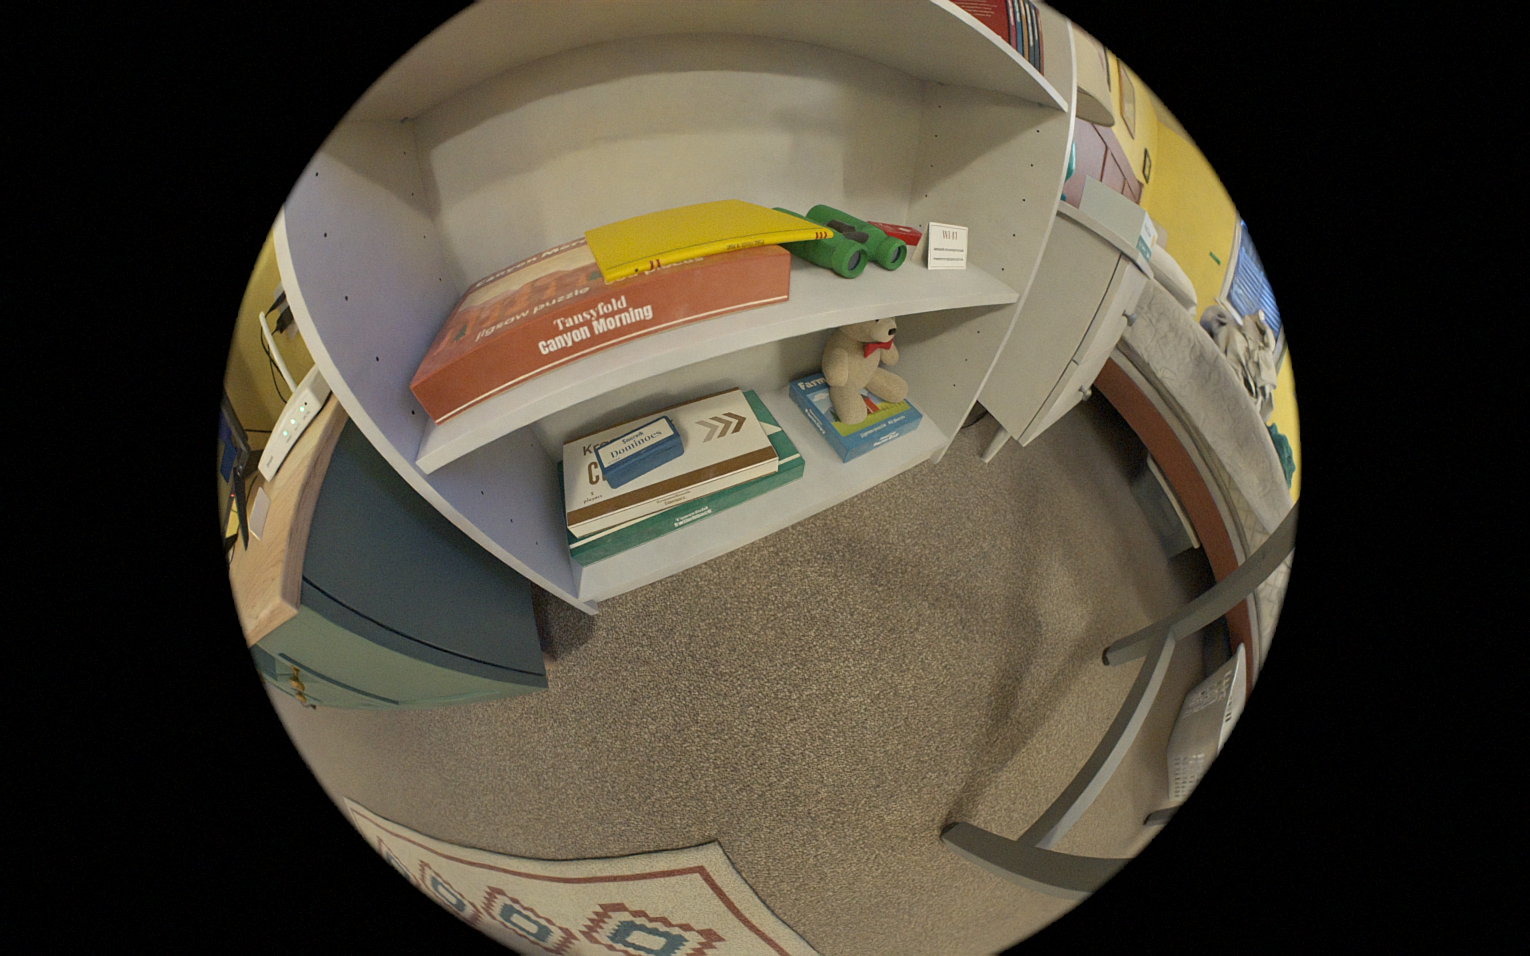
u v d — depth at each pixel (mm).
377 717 248
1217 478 270
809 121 312
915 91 277
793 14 110
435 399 180
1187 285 234
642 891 197
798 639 511
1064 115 117
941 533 620
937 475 705
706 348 254
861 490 672
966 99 229
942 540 611
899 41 133
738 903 198
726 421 552
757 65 219
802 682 467
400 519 194
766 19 125
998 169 282
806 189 408
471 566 298
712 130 290
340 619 78
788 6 93
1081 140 311
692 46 172
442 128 106
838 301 292
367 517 146
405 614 157
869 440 590
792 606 545
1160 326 380
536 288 228
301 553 54
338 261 61
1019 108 170
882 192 446
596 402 548
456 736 321
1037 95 115
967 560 582
